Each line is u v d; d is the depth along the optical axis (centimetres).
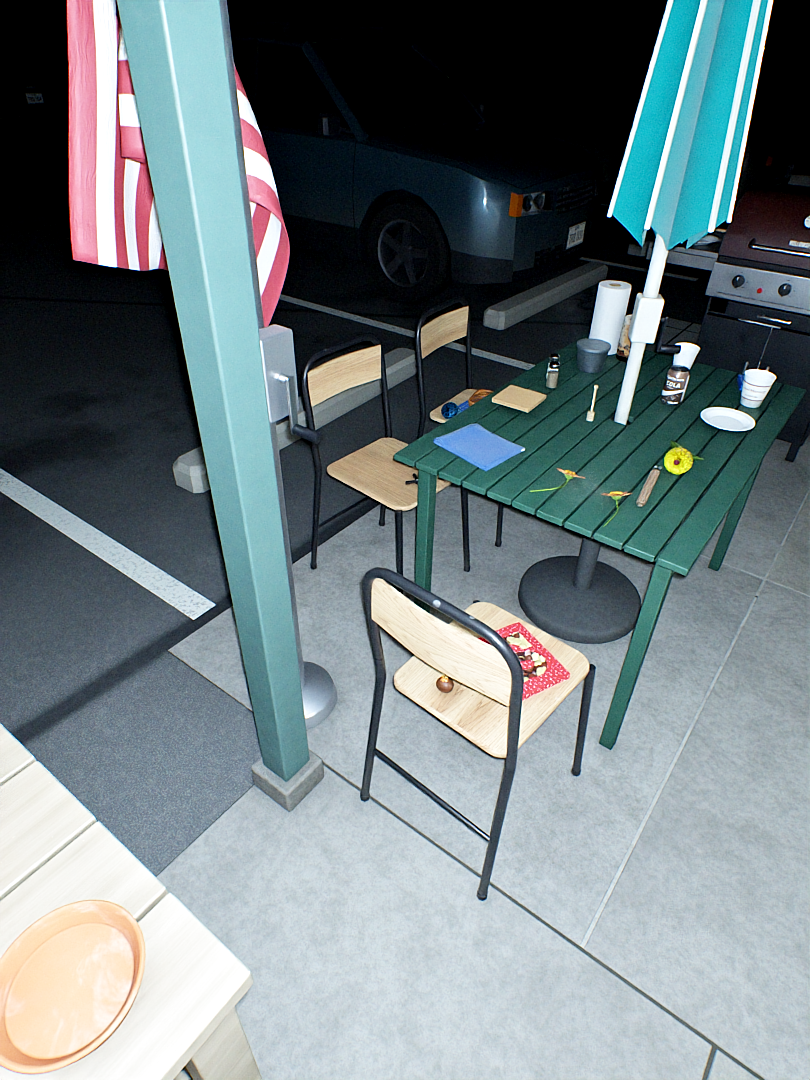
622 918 154.7
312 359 208.2
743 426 194.7
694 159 151.0
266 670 145.6
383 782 181.9
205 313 98.4
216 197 91.1
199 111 84.5
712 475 172.5
